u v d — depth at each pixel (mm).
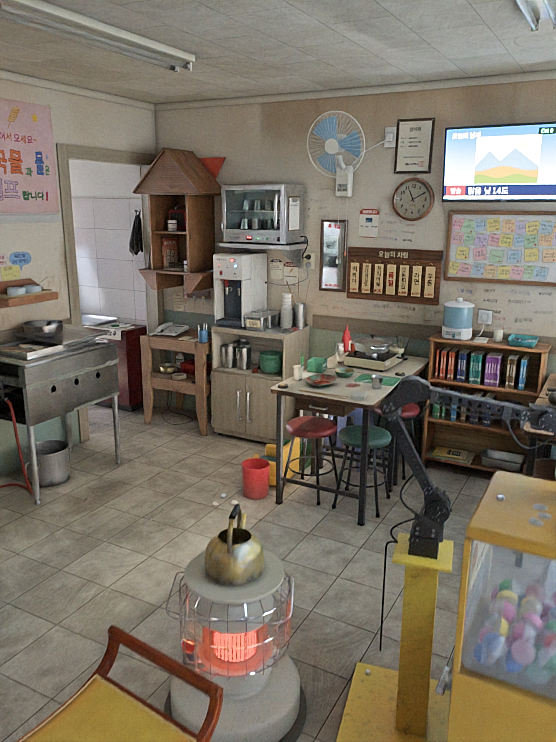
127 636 1635
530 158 3598
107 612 2746
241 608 1986
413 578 1979
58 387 3712
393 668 2432
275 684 2155
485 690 1314
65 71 3709
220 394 4689
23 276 4027
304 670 2416
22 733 2132
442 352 4042
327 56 3249
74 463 4295
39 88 3955
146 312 5279
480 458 4209
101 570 3055
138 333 5269
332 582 2972
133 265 5288
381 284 4297
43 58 3384
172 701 2120
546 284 3820
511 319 3981
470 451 4282
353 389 3532
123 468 4220
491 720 1323
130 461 4334
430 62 3378
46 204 4109
